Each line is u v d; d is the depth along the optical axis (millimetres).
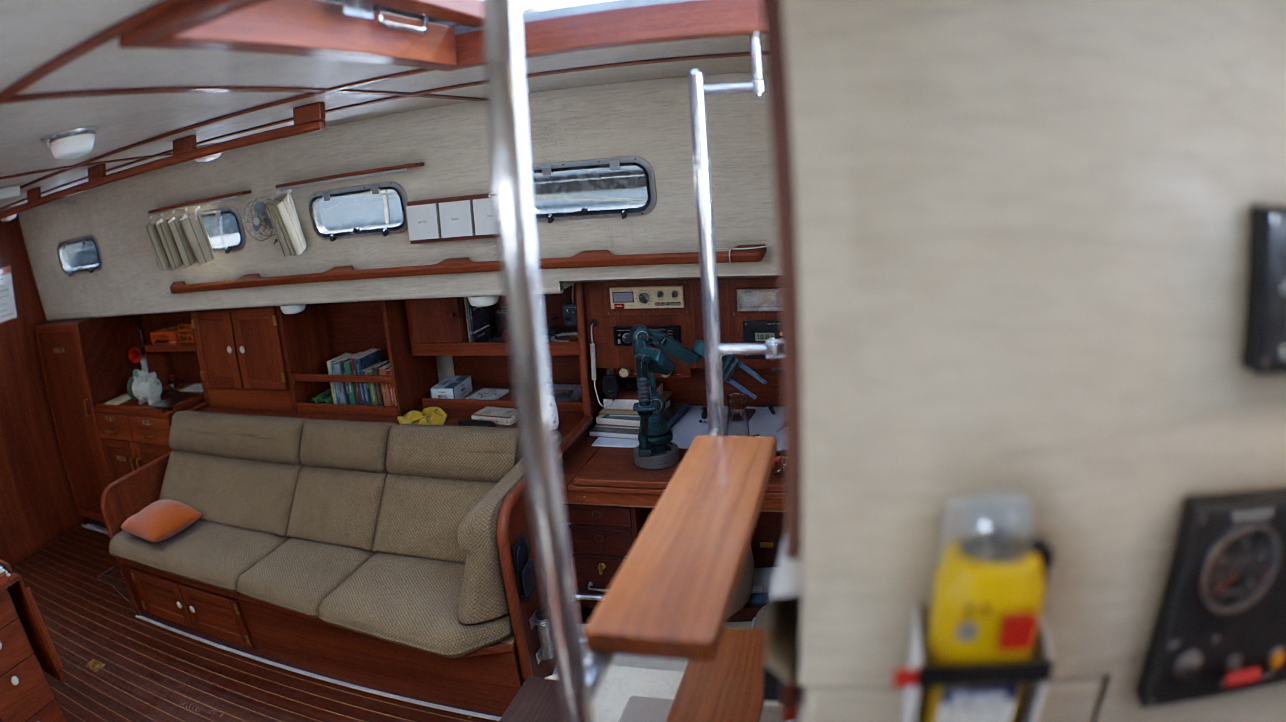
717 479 1231
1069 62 479
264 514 2847
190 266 3041
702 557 989
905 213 538
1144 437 530
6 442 3177
